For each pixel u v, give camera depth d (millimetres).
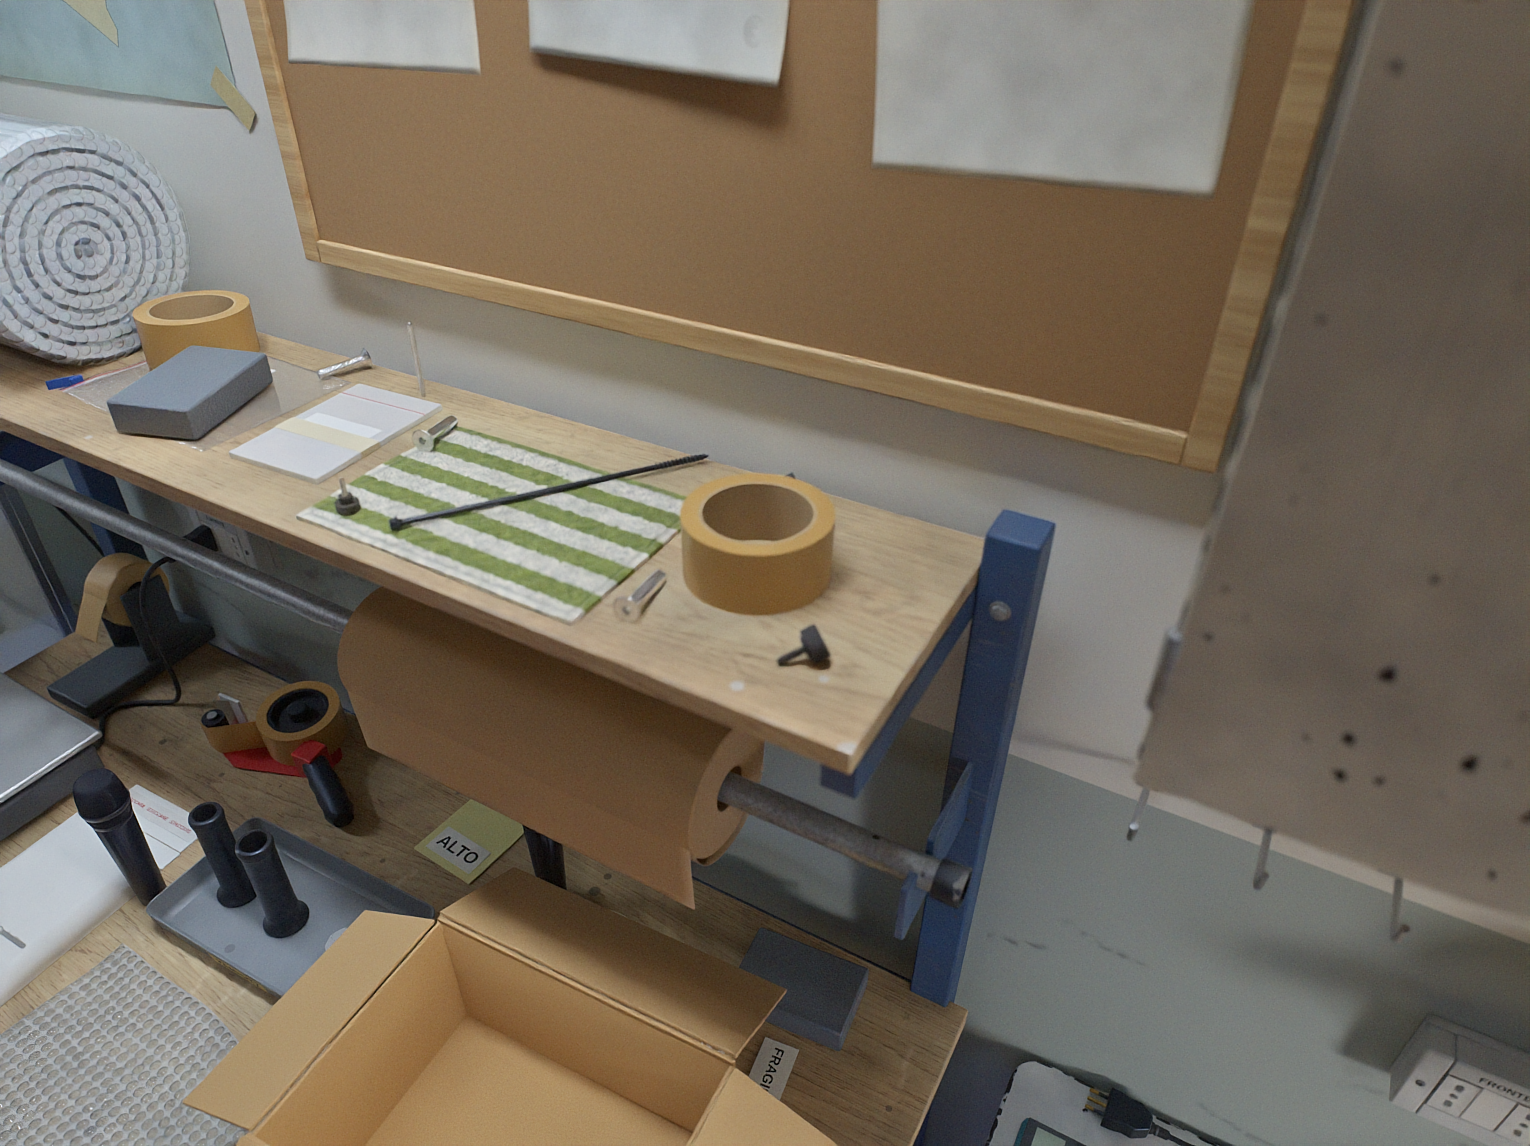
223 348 971
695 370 831
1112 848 871
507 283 864
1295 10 508
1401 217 323
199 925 1069
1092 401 667
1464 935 743
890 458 781
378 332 1003
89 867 1097
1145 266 608
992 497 754
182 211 1060
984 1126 1192
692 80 691
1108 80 566
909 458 773
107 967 1028
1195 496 676
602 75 723
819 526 671
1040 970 999
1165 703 461
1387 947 782
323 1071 805
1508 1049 767
